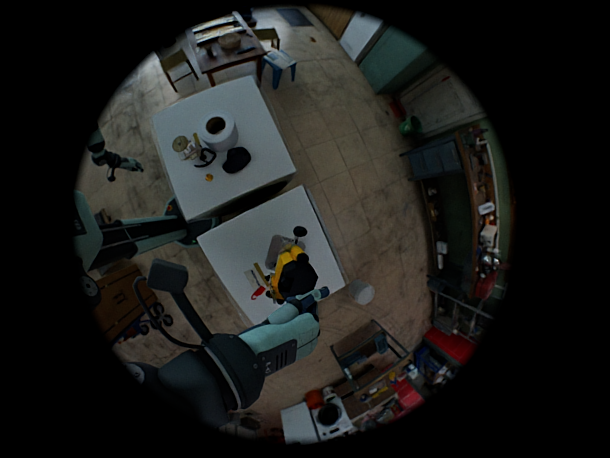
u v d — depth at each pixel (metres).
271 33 0.997
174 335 1.375
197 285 1.403
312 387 1.902
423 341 2.424
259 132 0.617
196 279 1.396
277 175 0.653
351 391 1.765
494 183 0.988
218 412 0.051
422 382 3.209
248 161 0.602
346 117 1.562
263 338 0.105
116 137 1.024
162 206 1.259
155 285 0.071
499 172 0.889
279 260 0.507
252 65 1.273
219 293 1.459
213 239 0.617
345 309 1.805
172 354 1.378
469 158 0.955
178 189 0.568
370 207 1.727
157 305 1.248
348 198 1.654
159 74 1.035
